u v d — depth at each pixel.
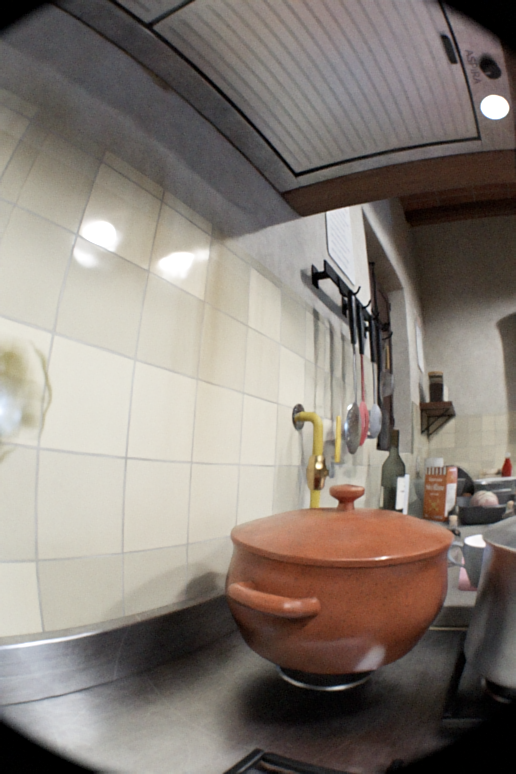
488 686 0.214
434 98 0.414
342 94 0.455
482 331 2.332
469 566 0.447
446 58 0.327
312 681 0.301
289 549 0.292
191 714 0.236
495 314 2.289
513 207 2.090
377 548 0.276
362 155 0.590
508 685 0.164
